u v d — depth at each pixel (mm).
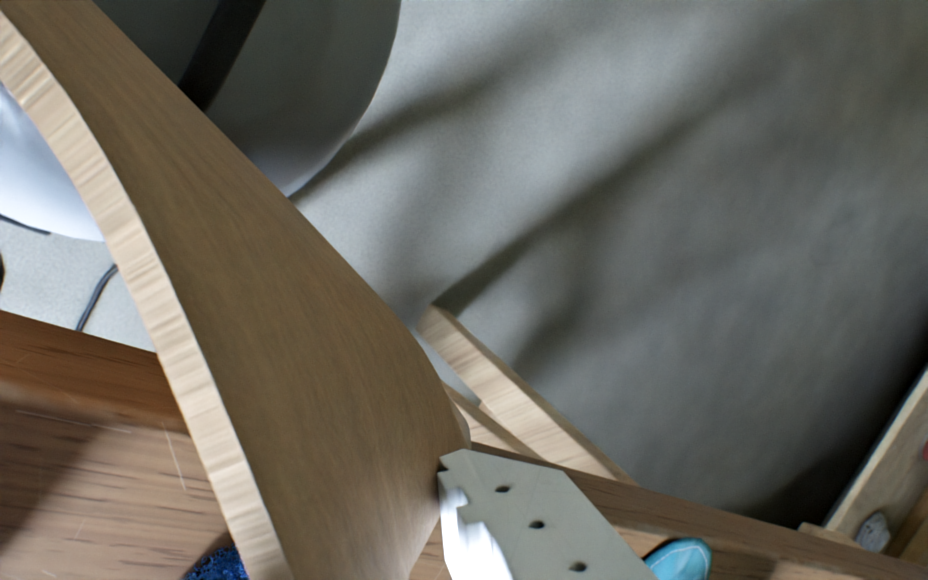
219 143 117
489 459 120
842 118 1534
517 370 1322
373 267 1082
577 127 1179
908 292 1990
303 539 74
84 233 509
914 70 1602
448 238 1132
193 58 369
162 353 71
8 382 135
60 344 158
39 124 72
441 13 983
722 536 312
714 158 1376
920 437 1796
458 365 1034
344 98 475
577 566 95
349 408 95
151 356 177
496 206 1156
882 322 1979
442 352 1078
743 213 1485
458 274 1169
